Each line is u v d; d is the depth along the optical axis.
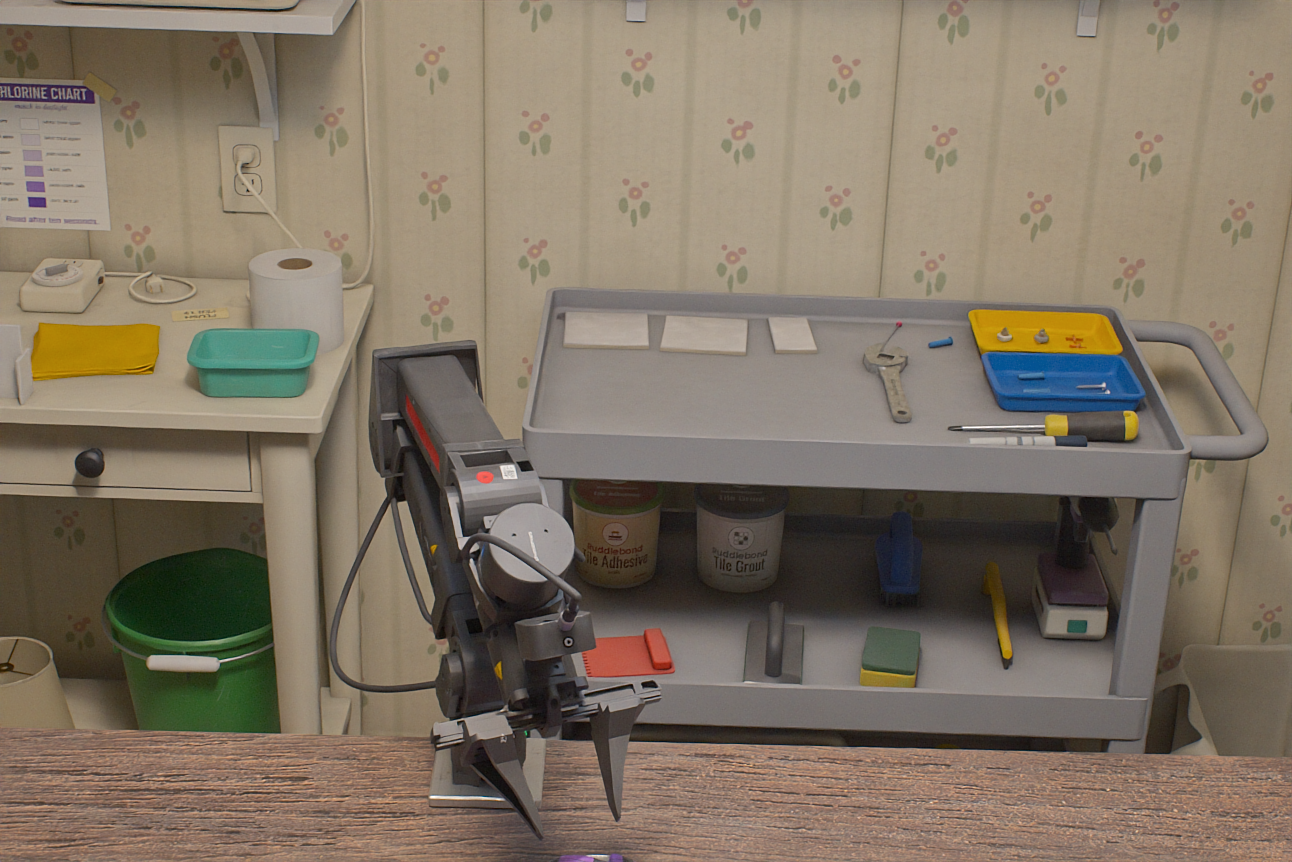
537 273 2.702
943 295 2.705
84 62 2.594
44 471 2.395
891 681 2.434
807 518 2.787
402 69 2.590
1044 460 2.257
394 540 2.873
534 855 1.580
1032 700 2.386
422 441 1.657
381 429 1.730
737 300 2.656
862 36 2.562
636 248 2.685
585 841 1.598
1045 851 1.604
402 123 2.620
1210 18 2.545
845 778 1.687
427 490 1.702
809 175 2.639
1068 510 2.538
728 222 2.668
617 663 2.474
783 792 1.666
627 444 2.258
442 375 1.693
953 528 2.790
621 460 2.266
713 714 2.402
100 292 2.649
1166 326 2.607
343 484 2.750
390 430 1.739
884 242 2.675
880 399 2.434
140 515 2.863
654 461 2.266
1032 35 2.558
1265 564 2.864
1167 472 2.260
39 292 2.564
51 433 2.374
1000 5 2.543
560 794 1.654
